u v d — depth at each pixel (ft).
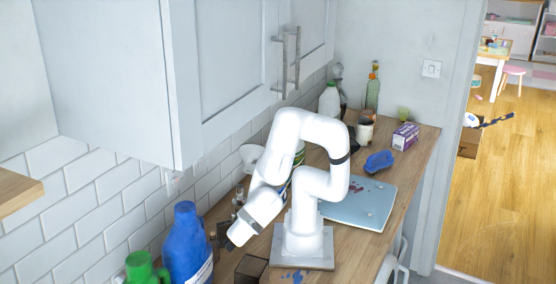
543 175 12.212
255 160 6.422
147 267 3.484
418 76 7.570
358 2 7.554
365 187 5.872
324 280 4.646
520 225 10.354
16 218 3.279
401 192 6.029
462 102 7.415
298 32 3.860
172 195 4.857
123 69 2.906
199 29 2.909
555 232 10.186
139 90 2.913
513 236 10.017
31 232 3.413
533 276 9.007
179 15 2.670
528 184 11.813
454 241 9.808
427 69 7.435
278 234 5.170
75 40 2.998
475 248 9.640
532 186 11.739
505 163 12.694
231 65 3.334
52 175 3.464
